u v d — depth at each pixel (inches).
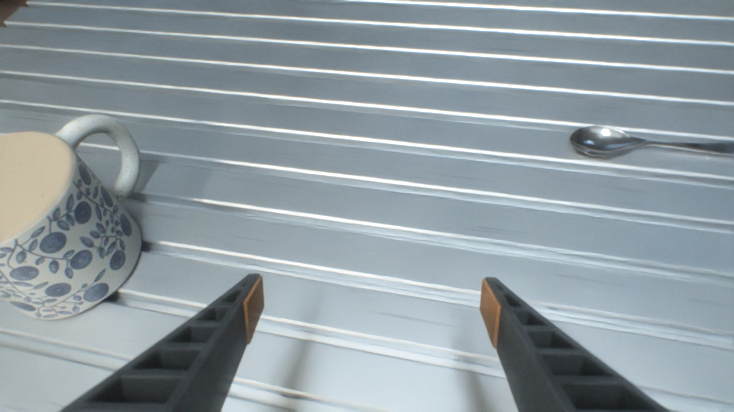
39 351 11.94
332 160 14.37
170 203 14.36
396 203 13.23
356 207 13.26
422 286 11.77
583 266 11.73
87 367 11.10
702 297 10.98
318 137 15.17
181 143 15.30
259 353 10.99
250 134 15.79
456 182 13.51
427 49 17.22
